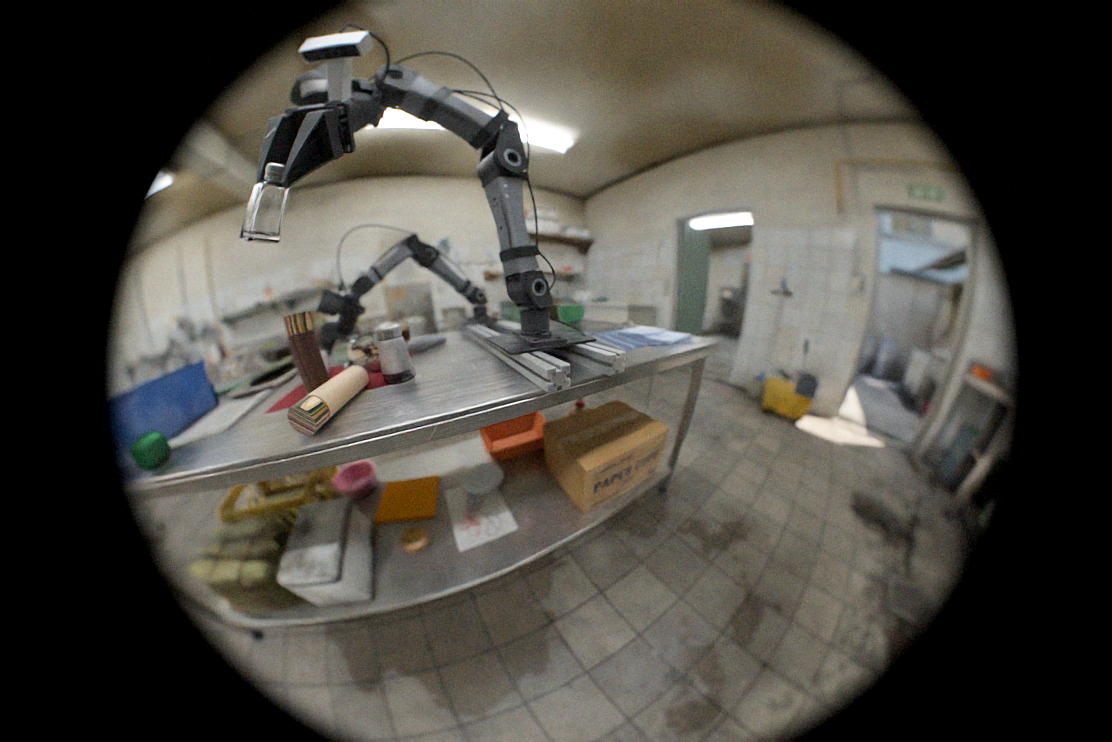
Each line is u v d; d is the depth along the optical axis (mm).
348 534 396
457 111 189
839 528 484
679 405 1785
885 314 1804
